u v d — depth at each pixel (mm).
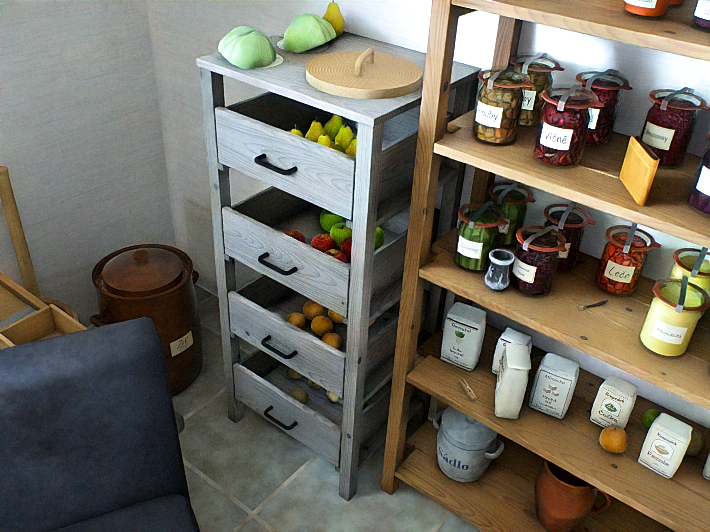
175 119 2536
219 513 2012
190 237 2811
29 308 1996
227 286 1985
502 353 1693
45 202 2310
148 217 2697
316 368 1873
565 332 1445
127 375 1382
